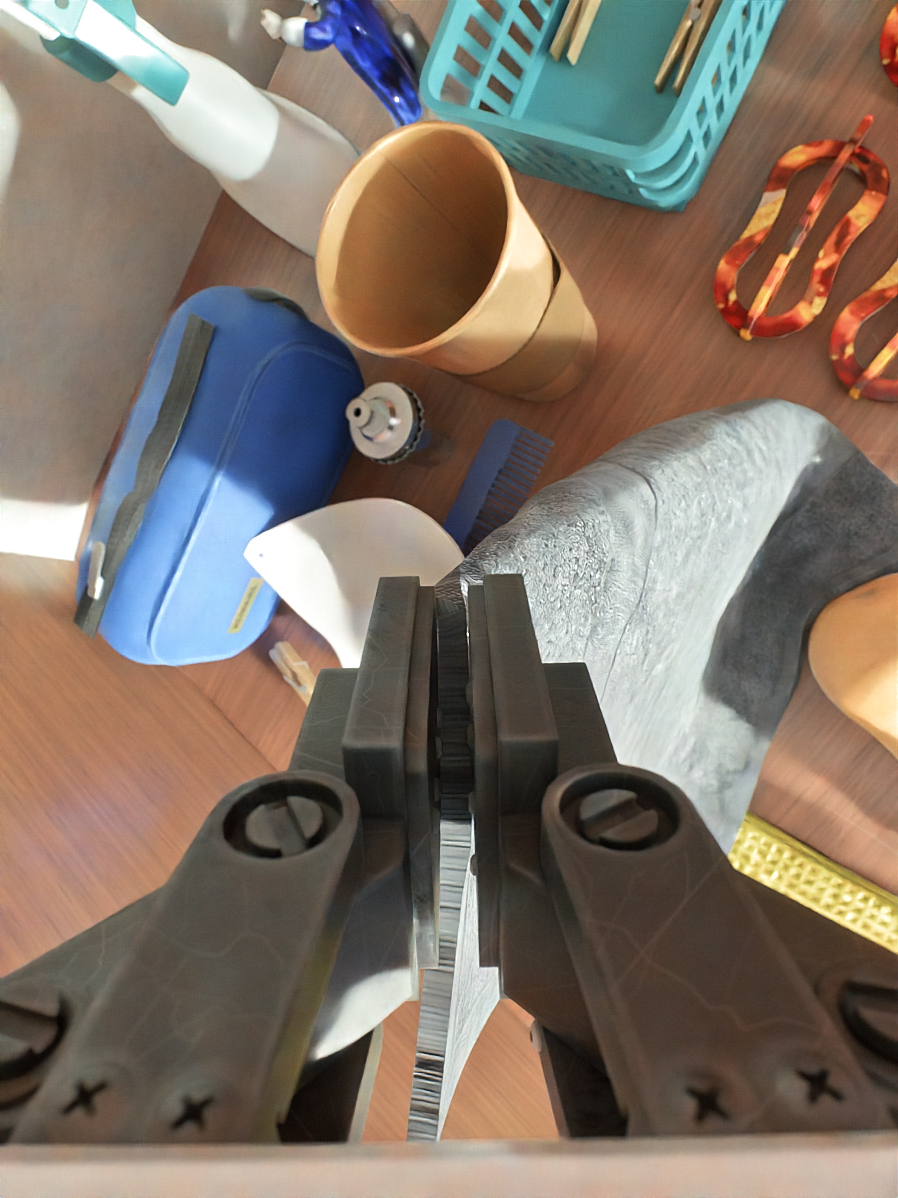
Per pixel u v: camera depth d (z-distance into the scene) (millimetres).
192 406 395
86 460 593
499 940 73
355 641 453
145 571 412
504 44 392
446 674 98
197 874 53
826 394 359
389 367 473
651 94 390
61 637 523
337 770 73
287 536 436
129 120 512
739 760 373
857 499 345
